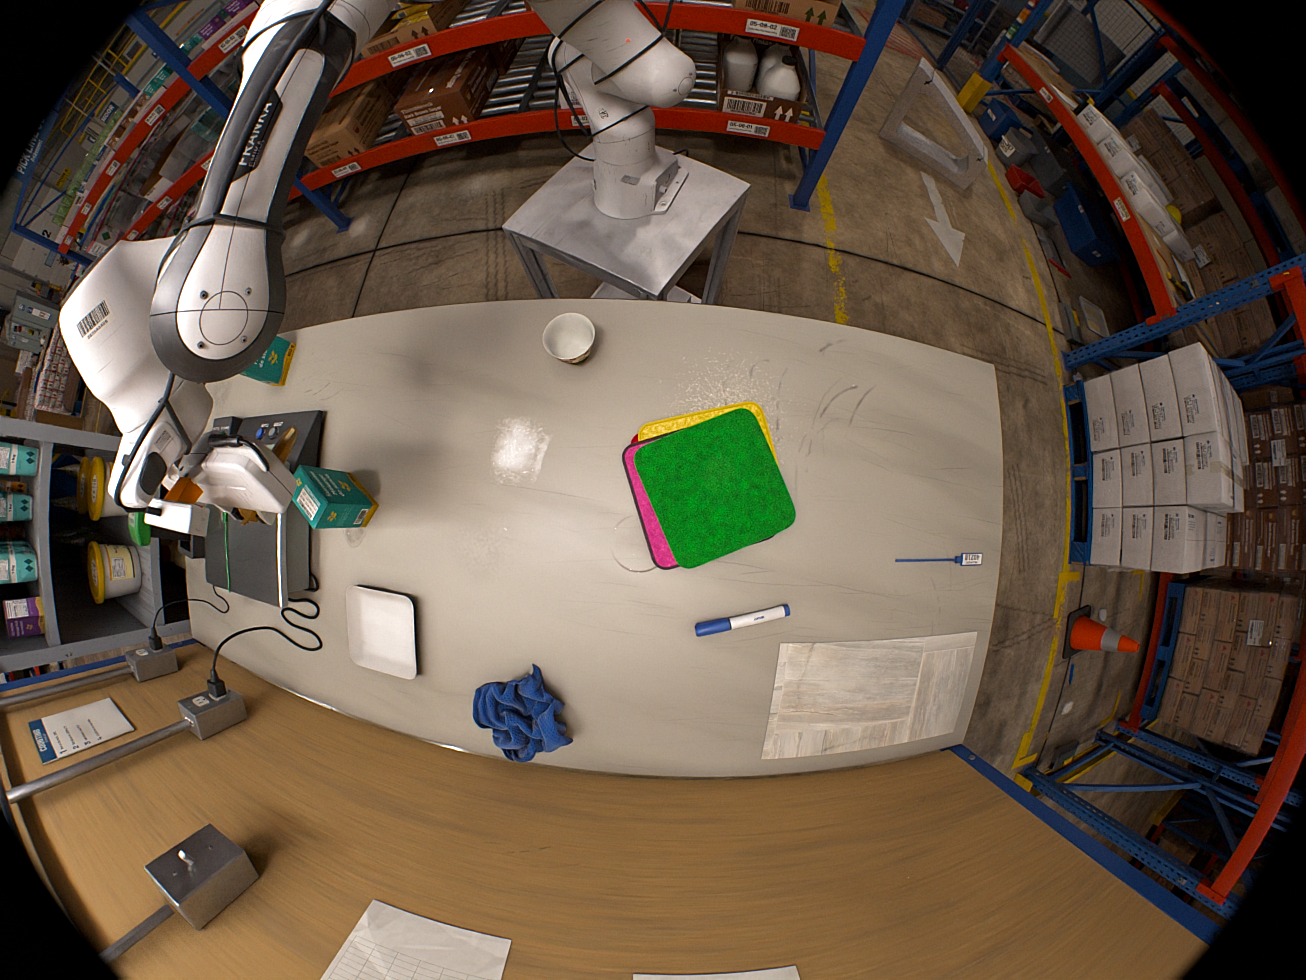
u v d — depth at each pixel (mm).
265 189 111
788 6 484
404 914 197
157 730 214
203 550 537
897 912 217
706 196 683
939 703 534
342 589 546
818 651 540
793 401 554
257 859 167
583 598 545
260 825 216
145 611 454
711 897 289
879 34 482
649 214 680
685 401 555
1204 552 641
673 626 544
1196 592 889
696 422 548
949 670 537
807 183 1285
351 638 522
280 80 68
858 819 398
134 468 130
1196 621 842
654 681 541
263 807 245
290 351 553
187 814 151
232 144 73
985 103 1340
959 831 314
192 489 203
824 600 544
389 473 553
